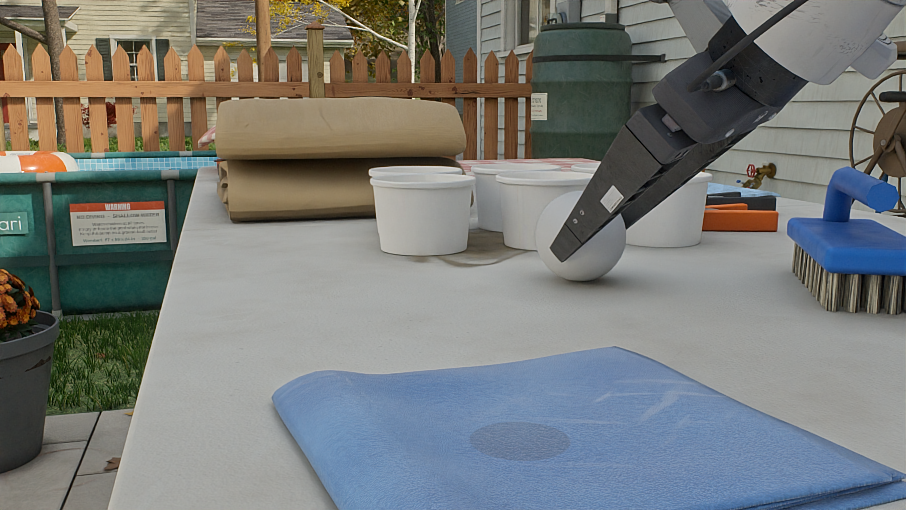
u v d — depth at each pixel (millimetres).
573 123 4682
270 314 502
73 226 3393
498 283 587
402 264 657
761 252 705
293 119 902
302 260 675
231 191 877
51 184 3371
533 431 307
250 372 394
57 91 4685
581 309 512
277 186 890
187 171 3448
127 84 4771
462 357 416
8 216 3326
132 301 3515
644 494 252
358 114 926
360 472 258
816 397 358
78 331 3263
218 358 416
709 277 605
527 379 364
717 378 383
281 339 449
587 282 589
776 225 814
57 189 3380
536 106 4835
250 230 835
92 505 1842
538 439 300
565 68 4649
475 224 872
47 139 4749
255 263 663
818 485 259
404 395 337
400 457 262
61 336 3194
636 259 675
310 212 892
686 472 268
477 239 774
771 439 294
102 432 2251
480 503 236
